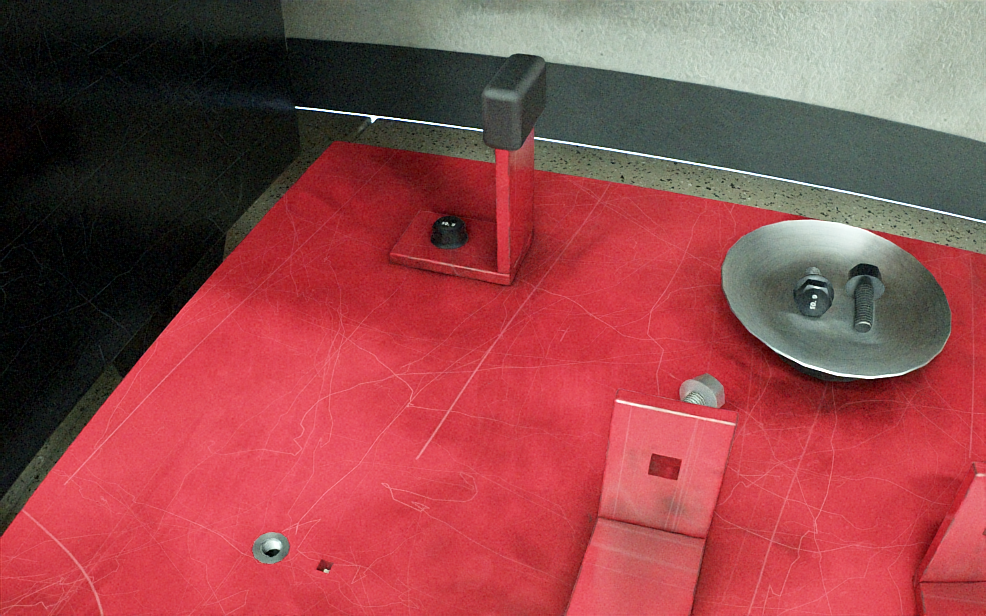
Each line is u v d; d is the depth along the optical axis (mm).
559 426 308
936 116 829
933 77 805
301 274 380
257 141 589
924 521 265
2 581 248
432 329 350
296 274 380
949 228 866
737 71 884
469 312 358
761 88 886
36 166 384
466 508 280
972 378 317
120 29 422
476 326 351
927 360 293
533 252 389
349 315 357
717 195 915
